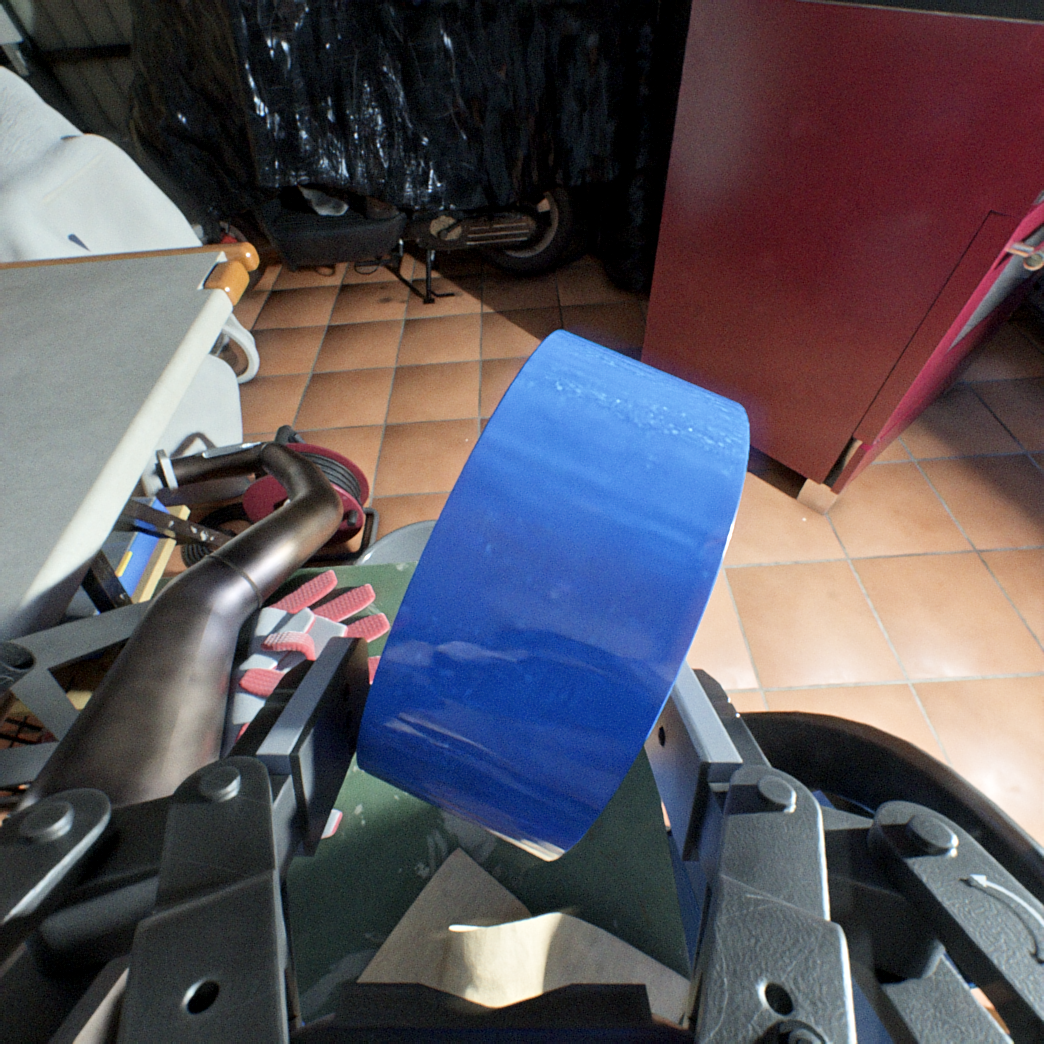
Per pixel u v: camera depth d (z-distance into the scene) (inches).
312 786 3.32
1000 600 45.34
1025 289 49.51
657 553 3.44
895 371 38.69
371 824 13.41
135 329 24.30
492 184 64.61
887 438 47.62
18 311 26.02
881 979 2.72
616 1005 2.00
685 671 4.05
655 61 59.63
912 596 46.08
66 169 42.16
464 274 85.43
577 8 54.33
